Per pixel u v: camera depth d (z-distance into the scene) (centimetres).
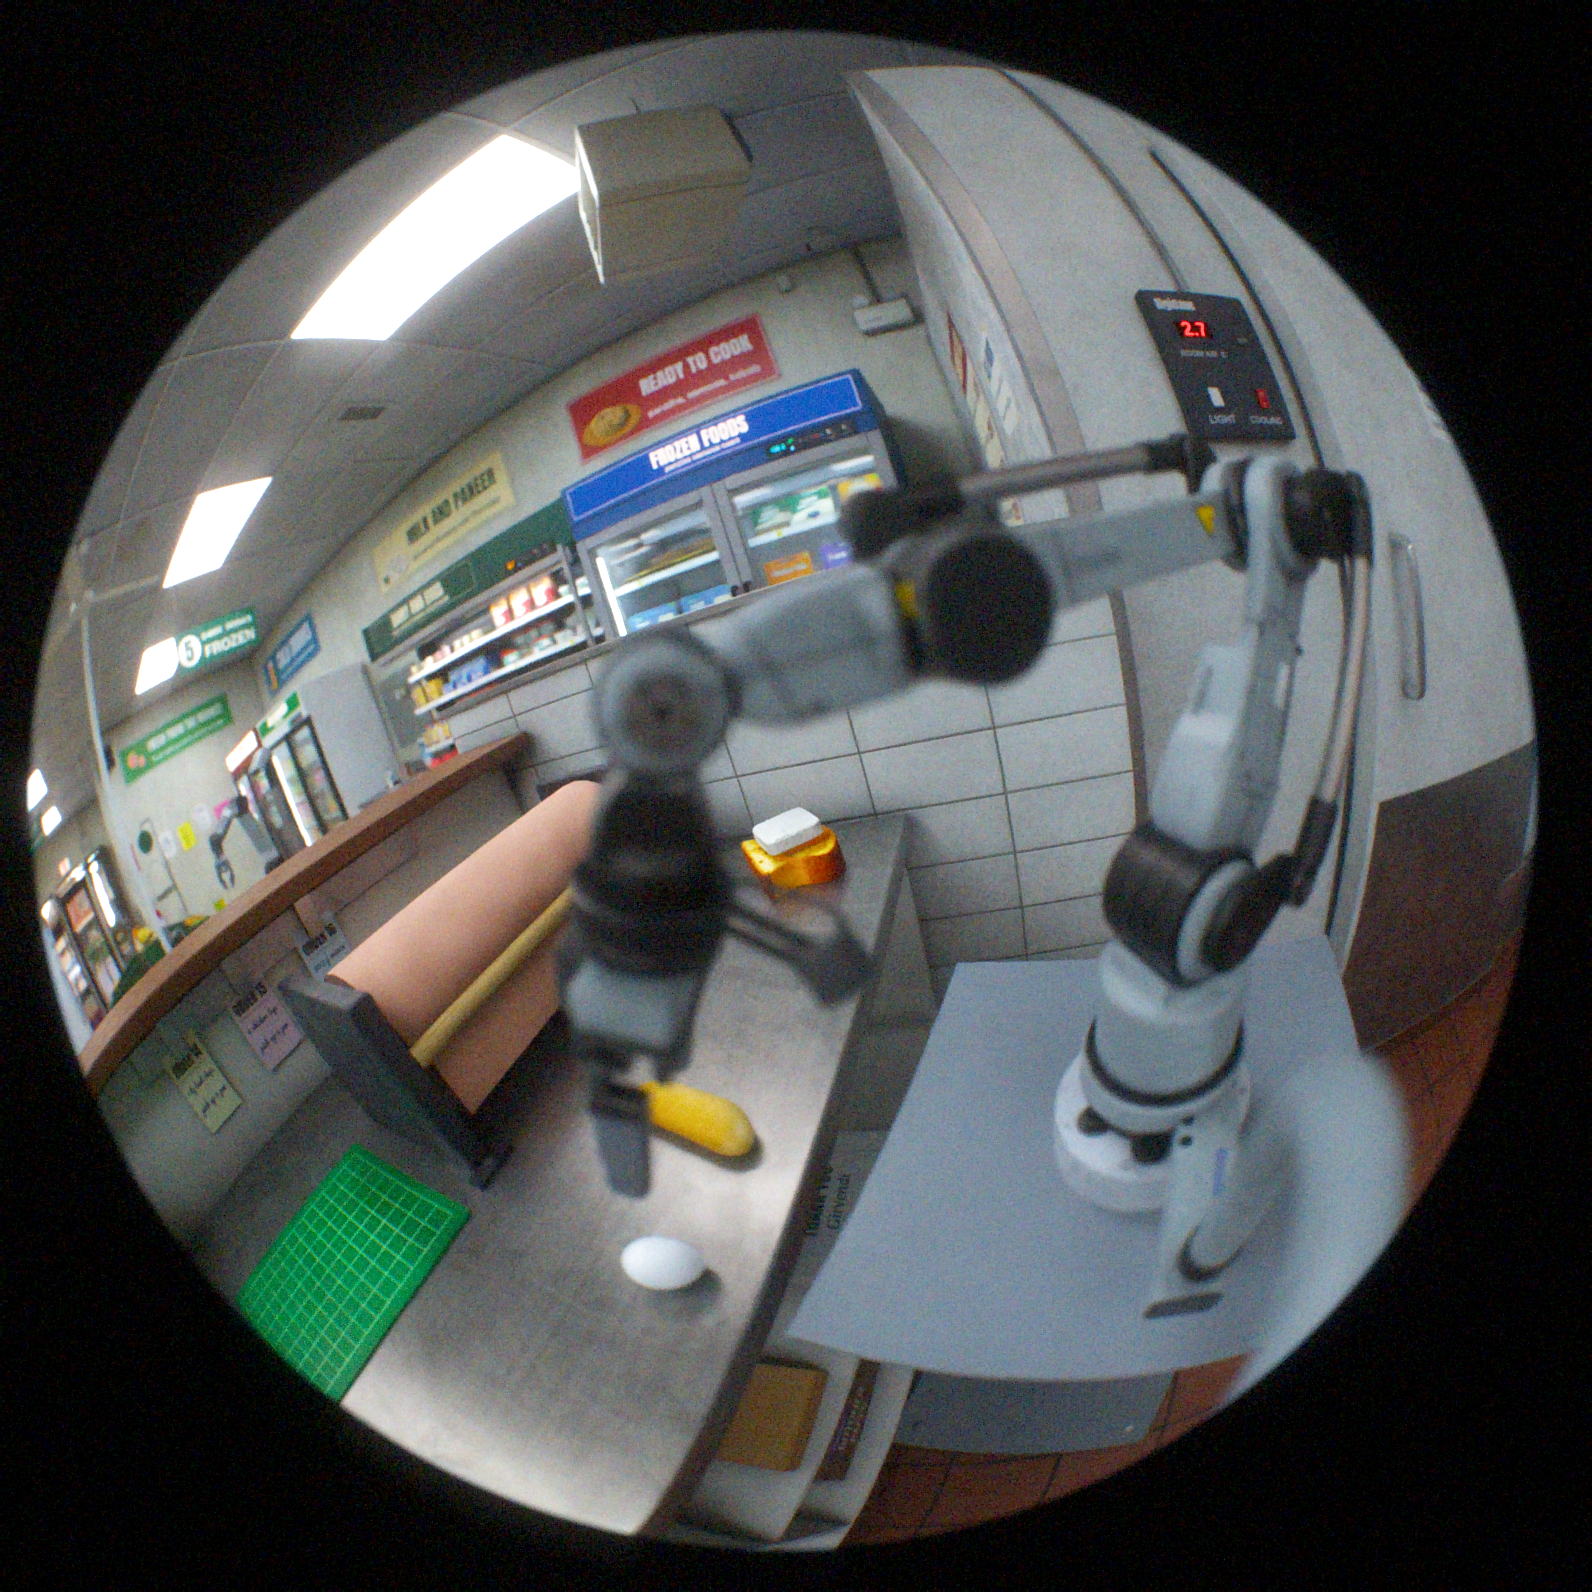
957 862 90.7
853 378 183.0
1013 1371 18.5
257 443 160.0
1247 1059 31.6
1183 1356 13.3
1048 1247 26.4
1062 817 82.9
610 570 255.2
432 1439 11.1
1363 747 64.3
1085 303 57.8
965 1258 28.0
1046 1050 42.6
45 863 217.1
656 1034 17.5
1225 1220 11.7
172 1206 19.7
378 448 260.9
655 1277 27.4
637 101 68.6
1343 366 35.3
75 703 163.9
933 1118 40.5
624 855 17.9
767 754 92.6
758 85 70.5
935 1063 45.9
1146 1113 24.5
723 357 261.7
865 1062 96.3
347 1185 38.7
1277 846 81.4
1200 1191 18.8
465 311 171.4
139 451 72.3
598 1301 28.1
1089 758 78.3
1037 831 84.9
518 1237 34.1
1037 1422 45.0
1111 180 40.3
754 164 127.4
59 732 152.9
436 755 432.1
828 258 222.2
